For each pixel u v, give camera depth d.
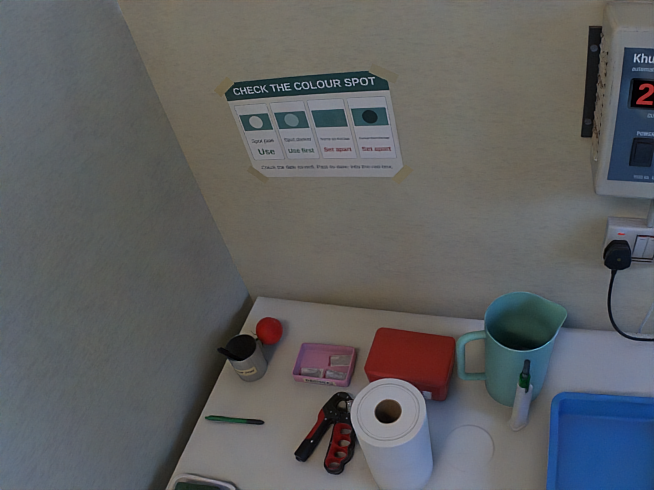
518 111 0.753
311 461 0.954
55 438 0.752
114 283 0.877
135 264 0.927
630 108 0.583
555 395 0.876
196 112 0.950
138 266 0.935
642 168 0.635
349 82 0.808
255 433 1.022
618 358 0.952
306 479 0.929
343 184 0.972
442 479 0.874
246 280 1.300
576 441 0.855
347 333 1.156
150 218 0.959
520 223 0.907
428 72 0.755
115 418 0.887
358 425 0.755
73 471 0.787
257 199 1.073
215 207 1.132
